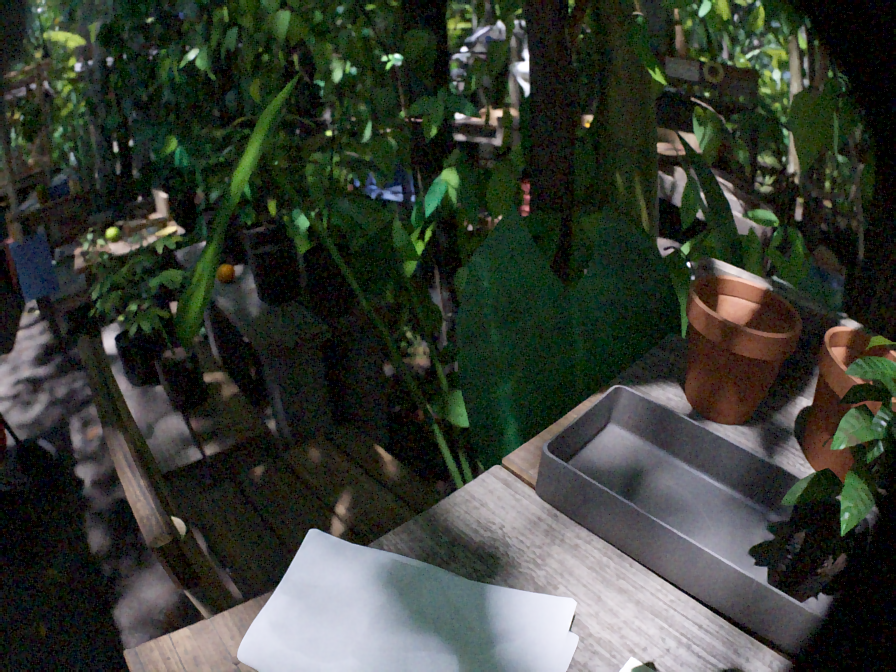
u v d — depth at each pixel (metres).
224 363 1.620
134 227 1.757
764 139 0.625
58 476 1.299
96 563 1.085
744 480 0.272
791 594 0.174
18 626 0.825
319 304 1.002
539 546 0.285
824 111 0.409
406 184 2.315
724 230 0.646
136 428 0.655
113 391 0.609
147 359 1.141
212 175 1.410
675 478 0.310
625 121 0.776
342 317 1.023
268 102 1.751
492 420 0.524
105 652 0.831
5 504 1.007
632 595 0.236
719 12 3.261
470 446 1.491
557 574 0.263
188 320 0.821
